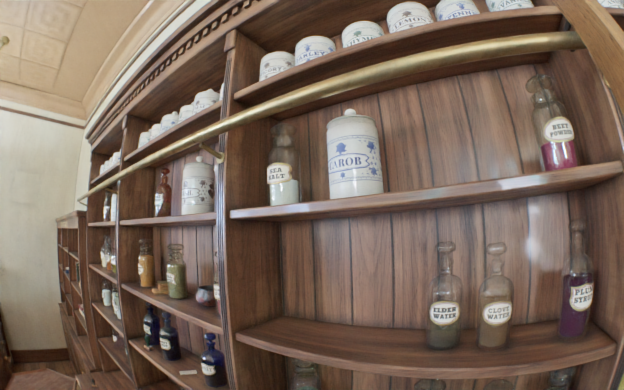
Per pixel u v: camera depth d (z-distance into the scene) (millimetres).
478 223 461
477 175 472
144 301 1014
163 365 731
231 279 552
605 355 149
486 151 465
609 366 139
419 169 542
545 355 231
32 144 2264
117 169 1147
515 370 240
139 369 884
